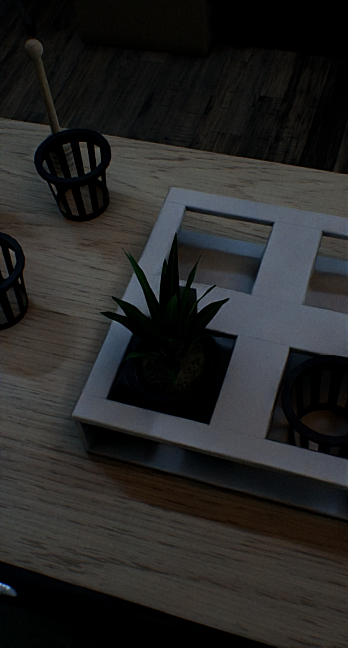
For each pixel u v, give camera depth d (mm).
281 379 433
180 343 445
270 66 2070
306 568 417
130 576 422
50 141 555
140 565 425
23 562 431
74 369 500
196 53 2102
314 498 435
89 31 2147
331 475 397
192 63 2096
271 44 2116
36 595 378
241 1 1986
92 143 563
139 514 441
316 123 1924
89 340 512
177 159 603
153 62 2112
